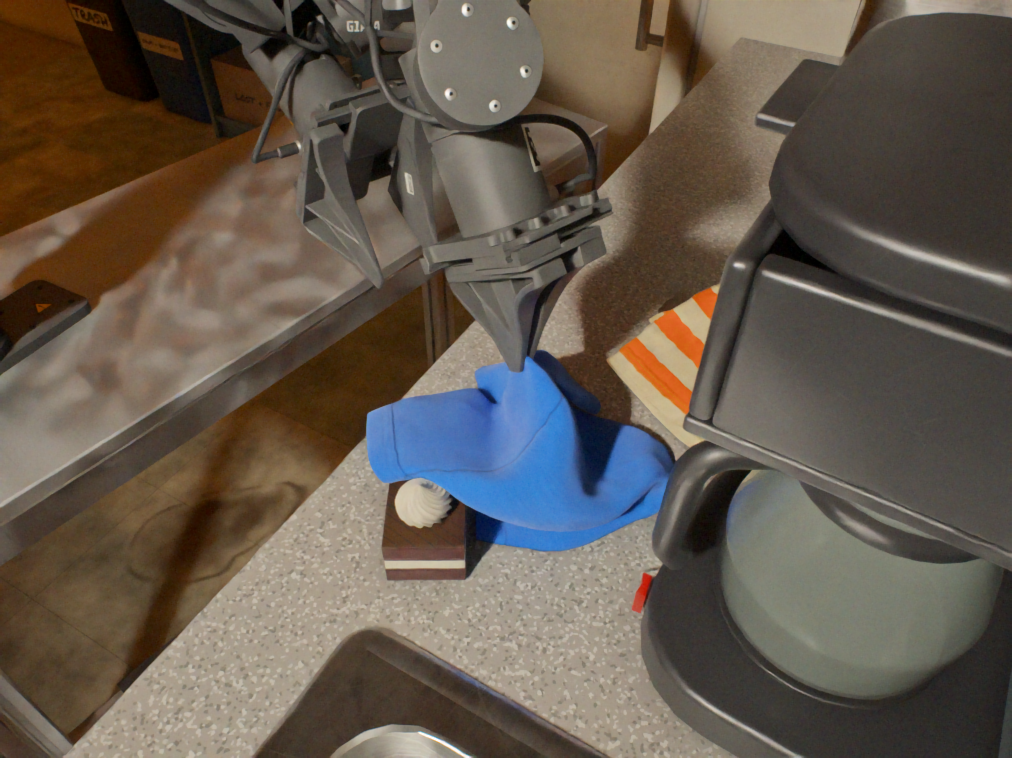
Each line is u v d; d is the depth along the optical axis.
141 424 0.606
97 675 1.386
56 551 1.567
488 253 0.419
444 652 0.473
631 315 0.706
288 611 0.491
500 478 0.486
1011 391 0.215
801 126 0.254
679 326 0.682
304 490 1.682
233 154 0.901
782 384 0.255
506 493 0.481
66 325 0.674
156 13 2.628
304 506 0.549
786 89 0.291
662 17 2.052
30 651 1.417
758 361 0.255
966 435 0.230
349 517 0.543
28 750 0.675
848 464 0.261
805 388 0.251
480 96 0.349
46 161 2.674
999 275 0.199
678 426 0.605
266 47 0.567
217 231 0.787
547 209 0.439
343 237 0.584
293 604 0.494
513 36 0.345
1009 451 0.226
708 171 0.894
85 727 1.177
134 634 1.442
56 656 1.410
